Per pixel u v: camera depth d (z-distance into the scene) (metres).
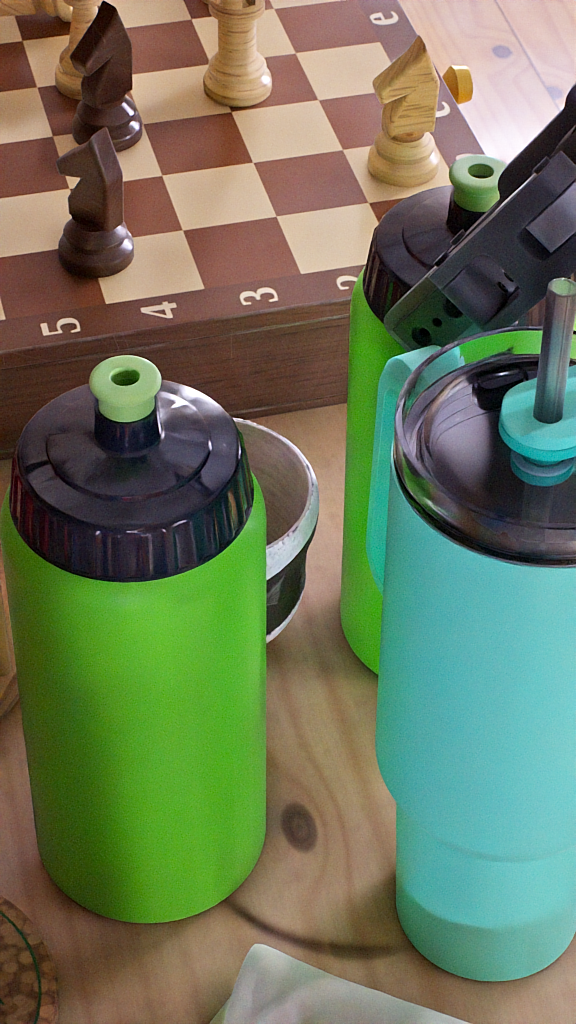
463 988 0.633
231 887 0.648
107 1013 0.625
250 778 0.625
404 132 0.833
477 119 2.231
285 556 0.680
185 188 0.838
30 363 0.770
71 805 0.612
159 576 0.545
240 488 0.553
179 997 0.629
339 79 0.897
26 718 0.608
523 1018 0.626
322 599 0.749
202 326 0.779
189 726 0.584
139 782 0.596
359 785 0.688
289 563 0.686
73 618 0.553
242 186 0.839
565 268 0.529
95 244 0.787
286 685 0.719
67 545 0.542
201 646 0.565
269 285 0.794
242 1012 0.599
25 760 0.694
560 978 0.636
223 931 0.647
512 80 2.287
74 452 0.549
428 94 0.824
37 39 0.916
